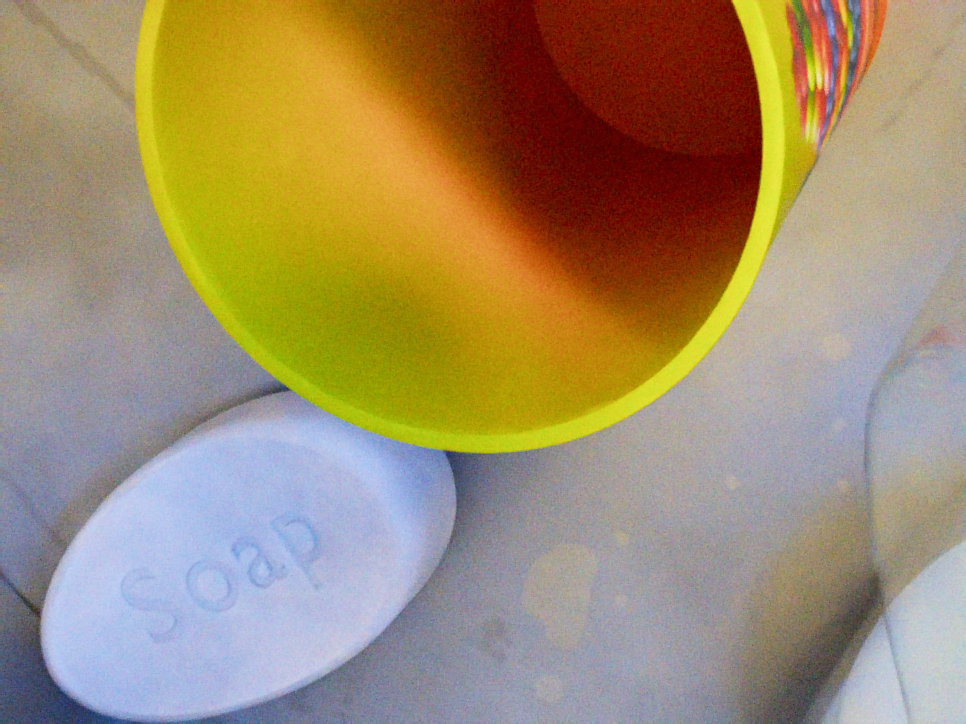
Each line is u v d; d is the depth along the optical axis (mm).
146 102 249
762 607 381
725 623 385
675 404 375
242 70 268
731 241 288
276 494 378
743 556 380
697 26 349
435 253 294
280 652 391
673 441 377
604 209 327
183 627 397
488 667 406
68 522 431
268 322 258
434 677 411
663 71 353
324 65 289
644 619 391
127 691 400
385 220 292
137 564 394
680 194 335
